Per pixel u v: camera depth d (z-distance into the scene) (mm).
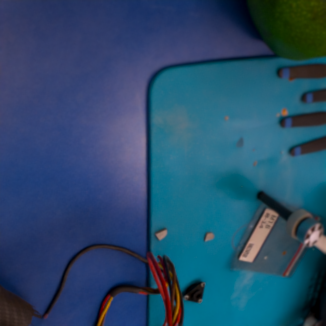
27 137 247
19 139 245
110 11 224
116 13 226
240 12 252
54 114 246
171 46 249
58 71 232
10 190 260
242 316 417
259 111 297
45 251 293
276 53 254
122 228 309
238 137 302
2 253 281
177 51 252
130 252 320
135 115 266
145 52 245
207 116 283
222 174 314
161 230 318
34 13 209
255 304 415
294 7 192
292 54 233
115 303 344
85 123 256
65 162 265
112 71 245
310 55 223
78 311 333
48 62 227
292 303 443
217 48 261
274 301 427
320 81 304
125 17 229
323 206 382
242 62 270
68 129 254
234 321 415
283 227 373
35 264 295
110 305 343
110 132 266
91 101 250
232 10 249
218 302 390
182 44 251
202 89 270
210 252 352
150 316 363
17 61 220
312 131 328
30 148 251
